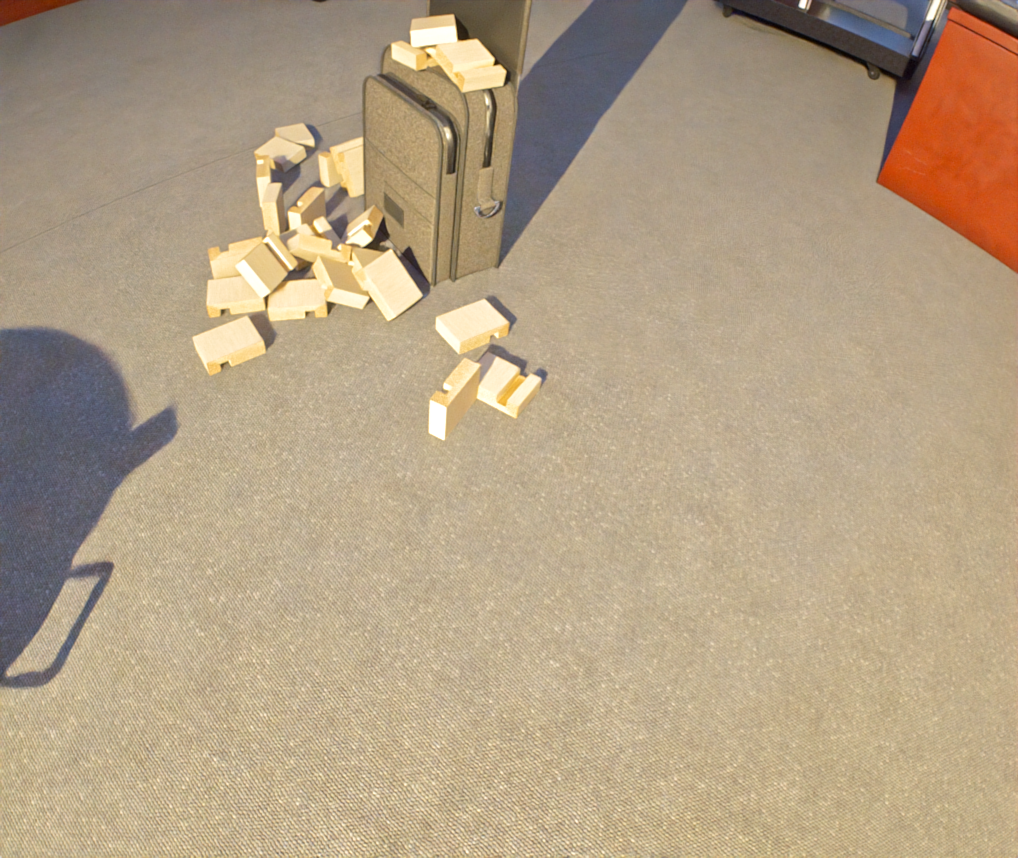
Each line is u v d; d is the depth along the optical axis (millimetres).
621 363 741
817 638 545
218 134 1012
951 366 820
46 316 704
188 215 853
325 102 1113
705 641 537
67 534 532
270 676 481
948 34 916
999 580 599
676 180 1041
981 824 435
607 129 1139
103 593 503
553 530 594
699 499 631
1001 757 474
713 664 524
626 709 494
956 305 925
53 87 1143
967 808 445
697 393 724
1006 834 428
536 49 1396
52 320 701
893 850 425
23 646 462
